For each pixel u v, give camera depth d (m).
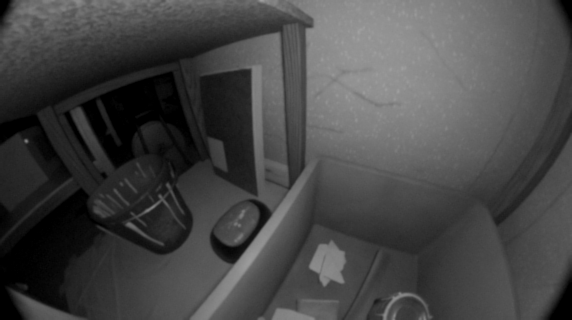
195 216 0.423
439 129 0.209
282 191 0.517
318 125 0.359
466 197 0.150
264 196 0.500
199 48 0.290
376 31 0.191
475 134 0.162
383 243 0.300
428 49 0.158
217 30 0.180
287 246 0.226
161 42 0.151
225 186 0.543
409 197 0.217
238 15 0.135
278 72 0.335
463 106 0.161
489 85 0.111
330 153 0.383
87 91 0.180
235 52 0.359
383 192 0.243
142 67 0.275
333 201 0.319
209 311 0.083
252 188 0.493
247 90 0.353
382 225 0.278
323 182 0.308
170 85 1.553
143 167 0.353
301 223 0.270
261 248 0.145
